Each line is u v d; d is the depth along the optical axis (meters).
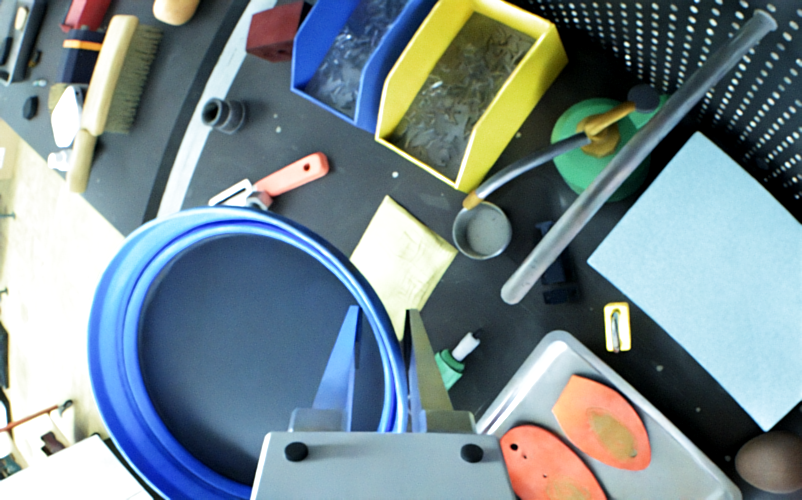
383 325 0.176
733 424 0.400
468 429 0.133
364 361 0.217
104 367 0.199
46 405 2.388
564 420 0.446
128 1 0.324
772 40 0.123
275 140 0.404
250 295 0.195
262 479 0.101
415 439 0.119
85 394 2.130
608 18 0.210
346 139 0.385
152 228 0.153
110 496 1.947
